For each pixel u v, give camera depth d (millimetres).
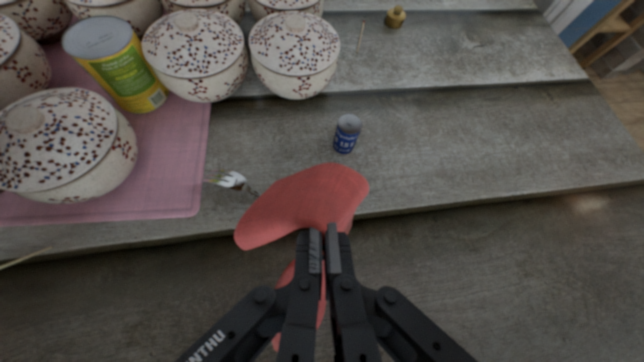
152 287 296
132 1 367
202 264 311
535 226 370
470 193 383
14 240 303
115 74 317
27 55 322
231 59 329
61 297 284
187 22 310
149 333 278
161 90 382
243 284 306
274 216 160
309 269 119
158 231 321
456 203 374
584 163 424
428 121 431
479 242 353
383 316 105
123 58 309
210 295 298
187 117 389
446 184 385
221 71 329
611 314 329
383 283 320
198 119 389
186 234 323
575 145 438
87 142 259
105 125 273
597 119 468
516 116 453
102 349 269
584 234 372
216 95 352
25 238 305
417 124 426
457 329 306
